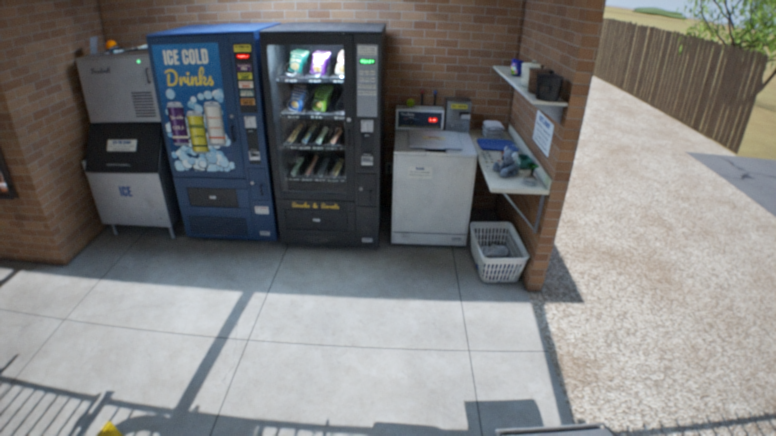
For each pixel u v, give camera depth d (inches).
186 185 137.91
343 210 139.05
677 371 99.28
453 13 139.09
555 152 109.20
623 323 116.12
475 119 157.36
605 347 107.99
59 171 127.20
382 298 125.17
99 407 85.43
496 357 105.50
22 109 108.80
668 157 242.95
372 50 113.80
